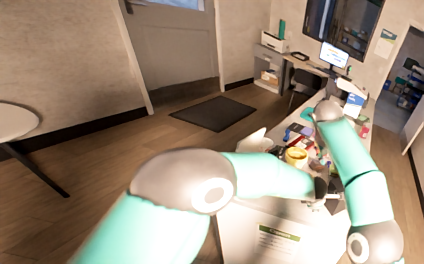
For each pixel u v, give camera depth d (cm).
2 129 88.2
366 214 25.9
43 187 114.4
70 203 113.7
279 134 105.2
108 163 139.6
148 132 174.0
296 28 329.2
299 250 87.8
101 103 151.8
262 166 27.2
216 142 197.7
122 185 132.2
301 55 352.6
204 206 19.8
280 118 286.1
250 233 82.4
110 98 156.1
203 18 208.1
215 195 20.5
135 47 159.6
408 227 214.6
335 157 31.9
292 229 77.5
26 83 114.7
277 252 90.8
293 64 364.2
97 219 113.0
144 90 177.0
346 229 74.2
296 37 337.4
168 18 175.2
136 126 173.8
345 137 32.6
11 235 95.2
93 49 136.3
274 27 331.1
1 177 110.4
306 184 38.7
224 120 229.5
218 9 220.0
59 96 129.2
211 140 197.1
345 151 31.0
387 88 805.2
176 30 186.7
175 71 200.5
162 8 167.8
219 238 87.5
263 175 27.0
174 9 177.2
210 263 118.3
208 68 239.8
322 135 35.7
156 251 17.2
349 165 29.6
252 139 67.1
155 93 188.8
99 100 149.9
